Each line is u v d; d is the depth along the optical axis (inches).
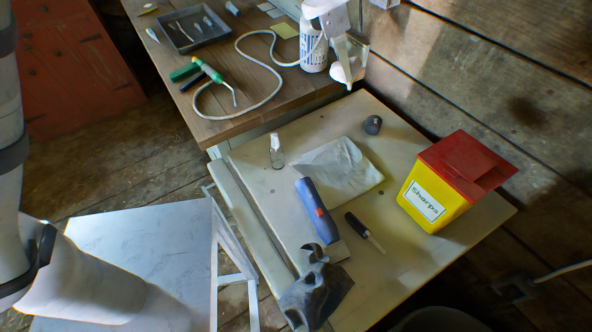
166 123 81.07
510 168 18.11
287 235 23.44
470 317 31.50
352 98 33.52
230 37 39.58
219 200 64.30
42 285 13.39
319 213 22.48
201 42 37.58
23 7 57.00
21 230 11.63
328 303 19.99
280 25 41.28
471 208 24.03
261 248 23.04
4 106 6.92
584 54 16.72
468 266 34.56
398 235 22.93
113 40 74.14
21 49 61.55
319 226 22.23
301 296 19.02
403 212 24.15
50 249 12.75
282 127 31.19
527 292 26.17
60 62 67.14
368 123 29.04
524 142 22.13
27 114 71.28
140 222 24.15
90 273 15.02
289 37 39.06
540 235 24.50
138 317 19.62
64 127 78.54
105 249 22.82
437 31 24.22
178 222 23.96
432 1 23.32
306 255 21.11
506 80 21.20
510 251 28.08
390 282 20.79
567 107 18.68
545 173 21.78
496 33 20.28
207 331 18.87
